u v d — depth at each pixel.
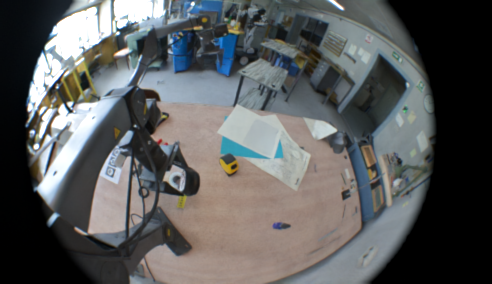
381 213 0.329
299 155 0.578
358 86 1.779
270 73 0.943
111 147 0.107
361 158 0.584
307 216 0.422
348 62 1.932
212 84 2.087
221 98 1.907
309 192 0.493
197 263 0.270
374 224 0.282
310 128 0.743
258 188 0.482
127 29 2.231
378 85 2.545
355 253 0.168
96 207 0.261
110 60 2.236
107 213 0.273
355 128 2.337
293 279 0.233
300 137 0.680
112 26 1.647
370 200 0.394
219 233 0.359
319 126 0.765
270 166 0.537
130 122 0.156
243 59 2.639
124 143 0.182
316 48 2.912
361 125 2.572
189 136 0.568
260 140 0.616
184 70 2.256
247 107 1.180
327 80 2.426
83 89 1.279
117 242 0.070
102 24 1.342
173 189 0.279
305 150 0.632
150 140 0.232
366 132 2.452
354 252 0.182
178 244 0.297
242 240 0.351
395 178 0.454
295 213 0.430
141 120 0.186
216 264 0.279
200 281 0.216
